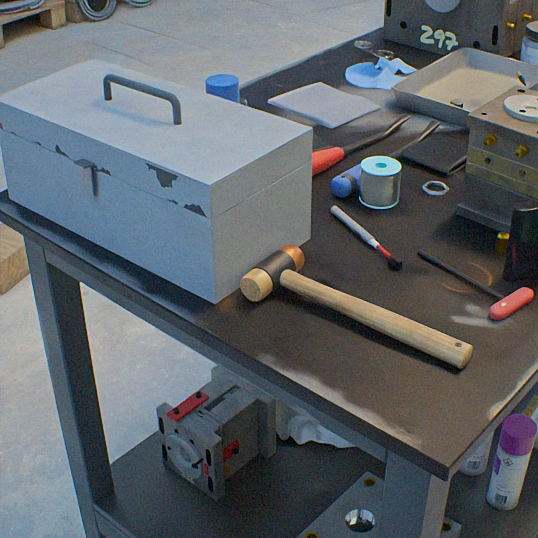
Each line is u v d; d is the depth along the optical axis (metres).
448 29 1.811
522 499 1.666
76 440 1.584
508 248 1.116
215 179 1.020
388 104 1.625
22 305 2.592
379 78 1.691
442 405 0.945
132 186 1.108
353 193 1.339
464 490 1.692
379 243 1.220
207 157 1.067
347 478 1.727
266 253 1.155
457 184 1.363
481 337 1.043
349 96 1.639
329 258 1.189
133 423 2.174
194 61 4.277
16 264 2.660
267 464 1.762
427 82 1.693
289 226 1.176
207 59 4.298
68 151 1.169
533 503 1.656
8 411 2.205
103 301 2.608
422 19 1.844
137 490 1.702
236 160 1.060
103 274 1.166
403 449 0.901
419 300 1.107
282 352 1.024
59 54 4.416
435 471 0.881
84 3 4.782
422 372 0.991
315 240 1.227
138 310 1.223
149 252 1.147
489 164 1.223
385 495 1.022
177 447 1.678
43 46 4.532
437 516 1.036
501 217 1.245
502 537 1.588
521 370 0.990
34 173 1.253
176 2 5.136
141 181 1.090
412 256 1.192
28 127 1.210
